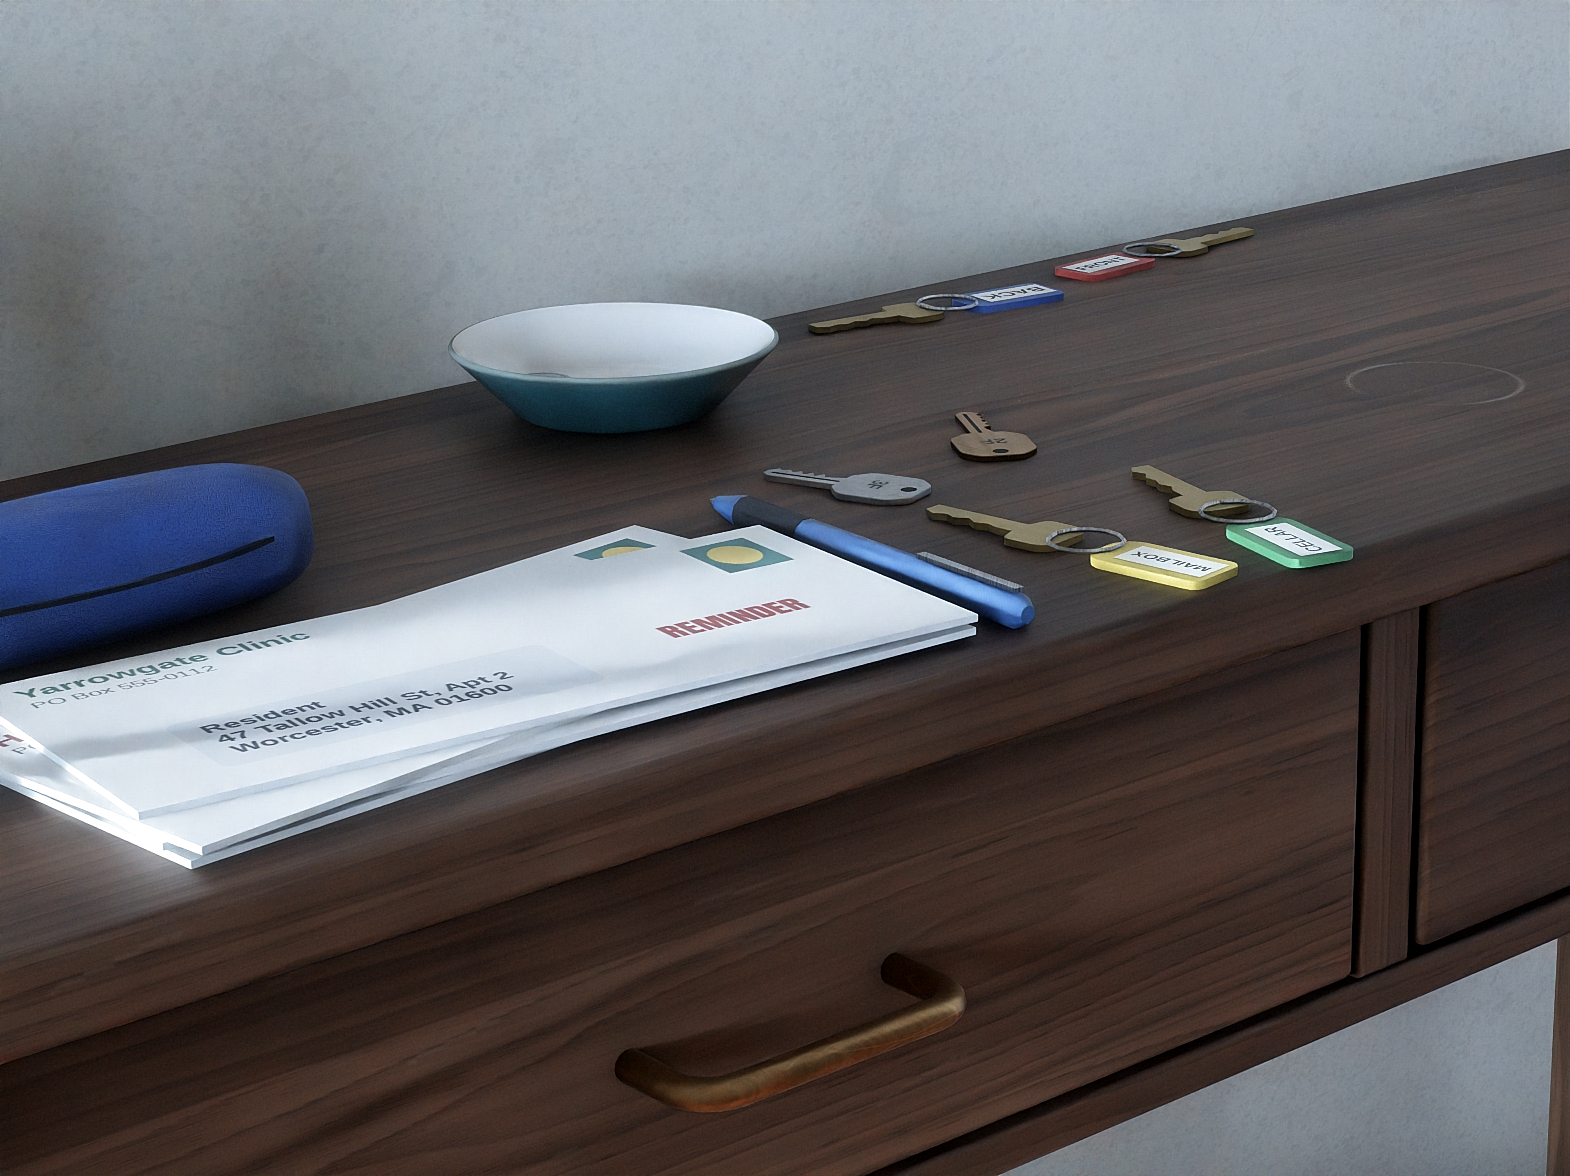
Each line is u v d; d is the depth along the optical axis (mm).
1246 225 1449
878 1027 916
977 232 1420
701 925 912
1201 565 1000
